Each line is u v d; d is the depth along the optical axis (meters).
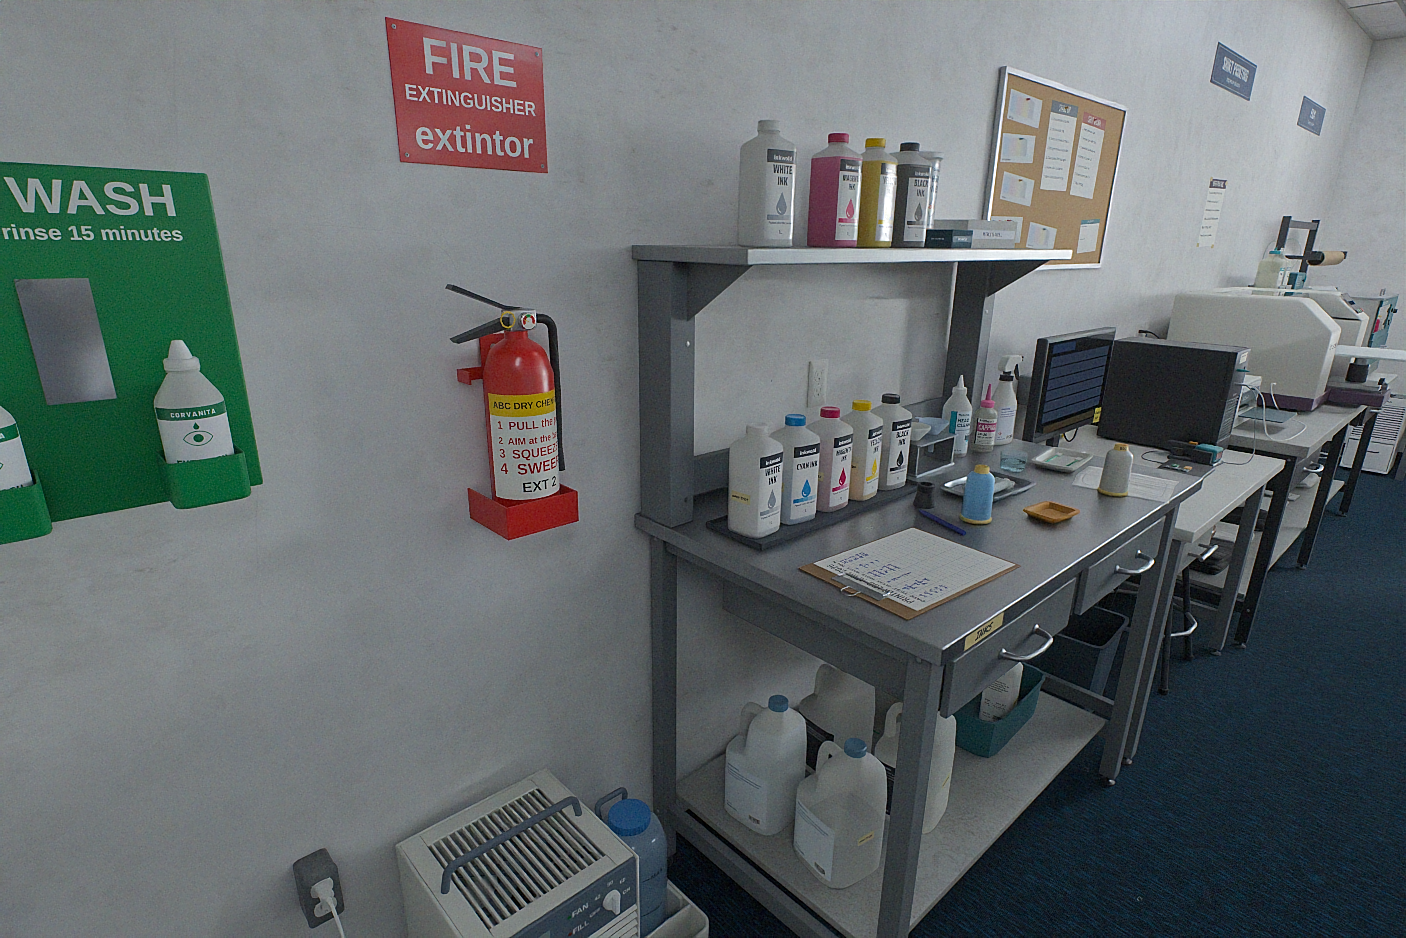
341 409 1.090
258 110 0.936
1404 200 5.032
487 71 1.113
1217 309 3.099
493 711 1.405
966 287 2.091
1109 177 2.663
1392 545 3.806
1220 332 3.108
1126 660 1.973
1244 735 2.311
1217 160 3.444
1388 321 3.827
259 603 1.077
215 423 0.916
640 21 1.268
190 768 1.067
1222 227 3.737
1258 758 2.208
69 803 0.977
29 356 0.841
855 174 1.441
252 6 0.908
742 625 1.860
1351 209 5.234
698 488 1.572
